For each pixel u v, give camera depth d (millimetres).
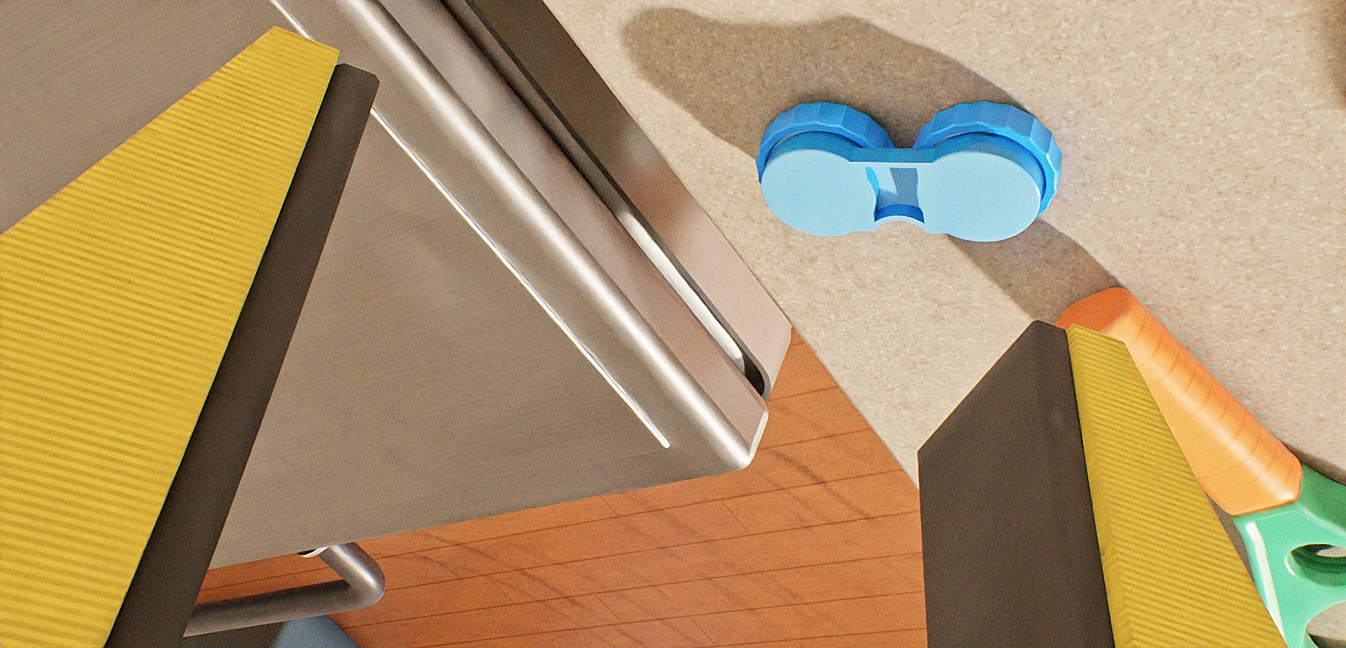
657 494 2061
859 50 292
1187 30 268
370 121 448
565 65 479
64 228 55
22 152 514
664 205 504
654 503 2079
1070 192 301
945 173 289
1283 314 306
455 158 450
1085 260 312
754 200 330
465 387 530
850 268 335
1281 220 290
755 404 523
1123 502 68
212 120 61
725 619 2235
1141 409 73
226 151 61
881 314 342
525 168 457
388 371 538
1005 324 332
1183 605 65
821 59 297
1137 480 70
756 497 1990
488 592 2411
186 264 56
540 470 552
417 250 484
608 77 318
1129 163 291
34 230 54
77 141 500
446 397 538
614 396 506
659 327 491
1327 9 257
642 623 2323
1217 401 314
